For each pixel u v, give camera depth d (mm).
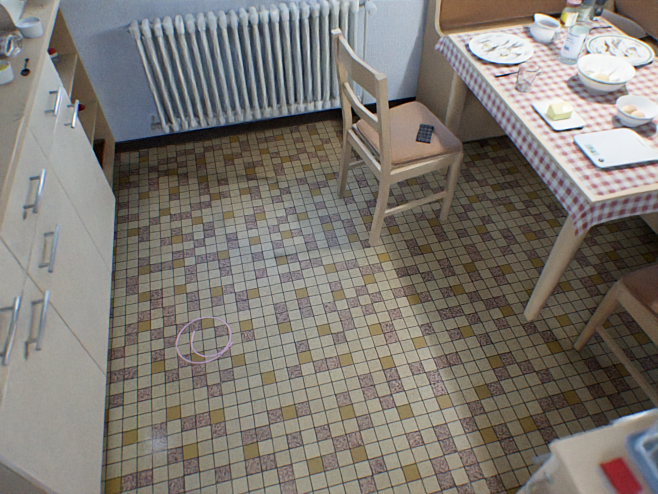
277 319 2103
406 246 2367
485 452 1734
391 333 2053
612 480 835
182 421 1817
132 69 2535
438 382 1908
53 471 1296
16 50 1817
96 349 1787
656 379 1908
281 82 2629
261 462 1719
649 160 1579
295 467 1707
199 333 2061
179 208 2552
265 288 2211
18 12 1964
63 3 2242
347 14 2463
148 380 1925
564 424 1796
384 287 2208
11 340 1134
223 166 2770
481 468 1699
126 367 1962
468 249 2351
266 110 2737
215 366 1961
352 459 1723
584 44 1936
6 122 1518
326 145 2886
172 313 2128
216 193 2624
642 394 1868
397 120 2255
